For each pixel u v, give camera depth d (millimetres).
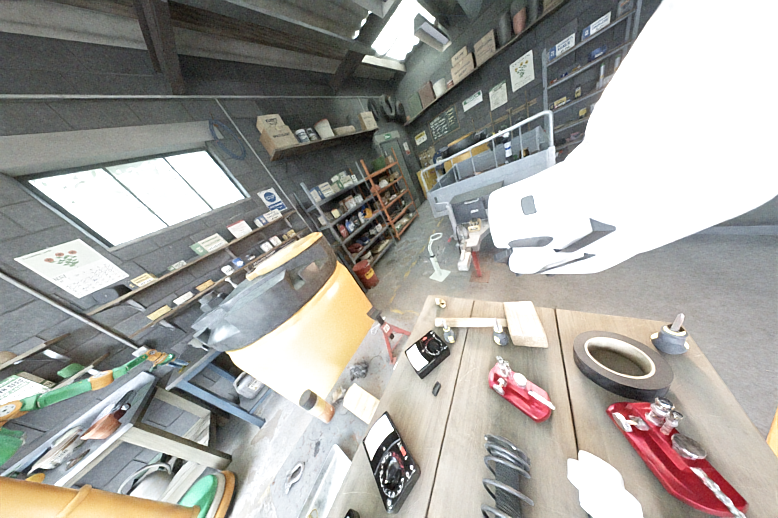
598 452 284
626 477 257
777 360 662
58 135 1235
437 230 3166
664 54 62
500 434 348
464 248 1382
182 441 1203
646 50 67
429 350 538
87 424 1234
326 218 2365
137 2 1179
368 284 2535
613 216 106
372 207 3662
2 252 1081
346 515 334
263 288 848
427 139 4794
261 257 1908
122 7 1173
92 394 1267
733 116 56
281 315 835
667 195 85
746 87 52
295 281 905
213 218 1811
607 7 2488
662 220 95
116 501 830
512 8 2897
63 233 1226
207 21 1494
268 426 1474
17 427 1081
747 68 50
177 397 1508
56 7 1158
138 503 876
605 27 2424
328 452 690
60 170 1288
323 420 771
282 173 2353
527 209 150
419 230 3599
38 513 698
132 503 862
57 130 1233
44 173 1245
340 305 1065
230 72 1998
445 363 508
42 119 1197
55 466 993
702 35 54
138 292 1373
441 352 511
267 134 2001
